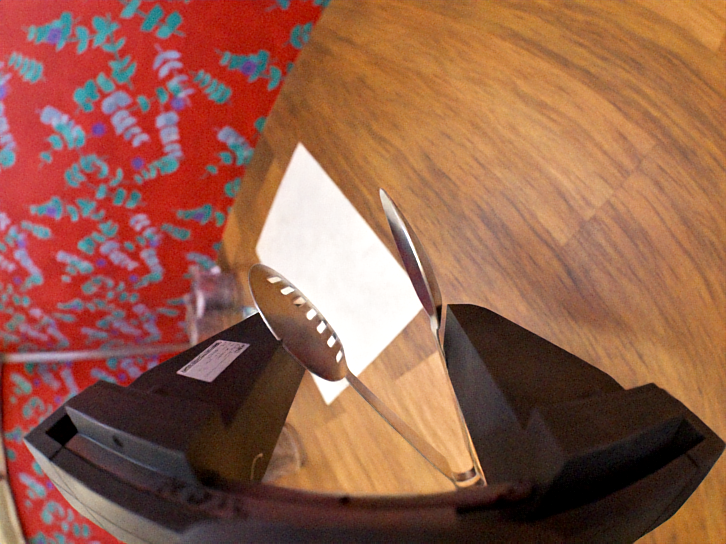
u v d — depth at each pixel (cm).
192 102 39.0
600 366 14.0
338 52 33.3
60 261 43.4
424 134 24.2
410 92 25.0
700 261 9.3
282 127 44.0
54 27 15.4
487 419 6.3
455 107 21.7
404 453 26.0
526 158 17.8
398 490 26.3
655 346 11.4
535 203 17.6
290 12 34.3
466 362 8.4
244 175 56.0
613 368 13.4
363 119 29.9
